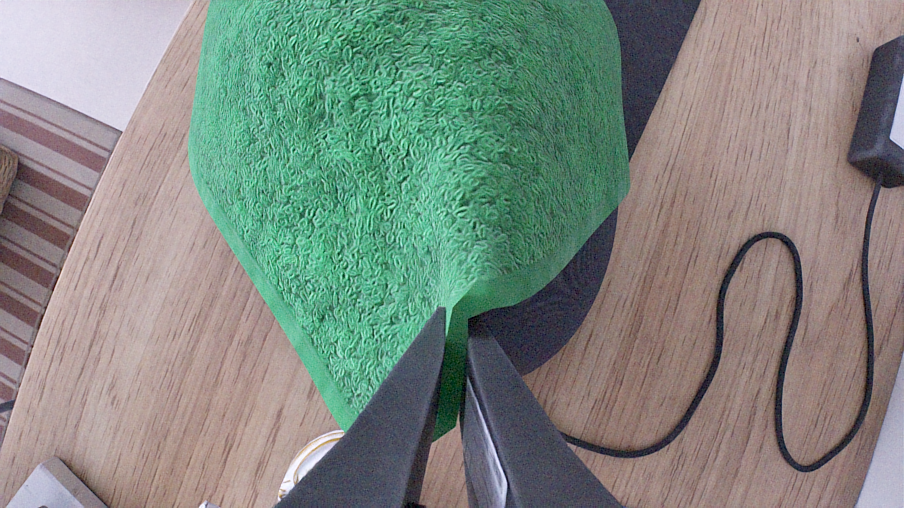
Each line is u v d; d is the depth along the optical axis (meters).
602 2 0.176
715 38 0.276
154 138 0.236
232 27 0.129
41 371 0.221
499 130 0.105
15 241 0.894
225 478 0.228
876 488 0.258
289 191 0.122
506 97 0.109
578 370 0.252
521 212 0.101
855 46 0.289
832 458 0.265
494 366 0.079
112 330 0.227
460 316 0.085
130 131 0.235
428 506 0.238
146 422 0.226
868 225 0.270
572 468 0.060
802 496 0.261
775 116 0.277
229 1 0.134
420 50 0.111
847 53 0.288
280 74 0.118
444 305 0.099
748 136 0.273
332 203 0.117
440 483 0.239
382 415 0.066
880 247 0.279
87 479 0.219
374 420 0.065
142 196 0.234
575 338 0.253
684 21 0.272
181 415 0.228
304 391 0.236
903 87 0.259
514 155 0.105
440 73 0.109
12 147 0.907
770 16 0.282
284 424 0.233
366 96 0.111
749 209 0.270
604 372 0.253
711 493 0.255
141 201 0.233
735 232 0.268
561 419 0.249
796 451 0.262
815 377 0.267
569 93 0.126
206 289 0.234
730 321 0.263
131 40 0.960
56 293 0.225
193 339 0.232
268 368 0.235
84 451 0.220
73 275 0.227
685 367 0.258
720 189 0.269
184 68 0.241
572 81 0.128
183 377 0.229
